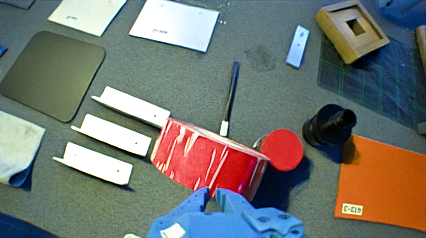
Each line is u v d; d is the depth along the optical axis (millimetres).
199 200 126
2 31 339
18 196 267
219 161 182
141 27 362
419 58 425
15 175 272
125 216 281
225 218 81
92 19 359
